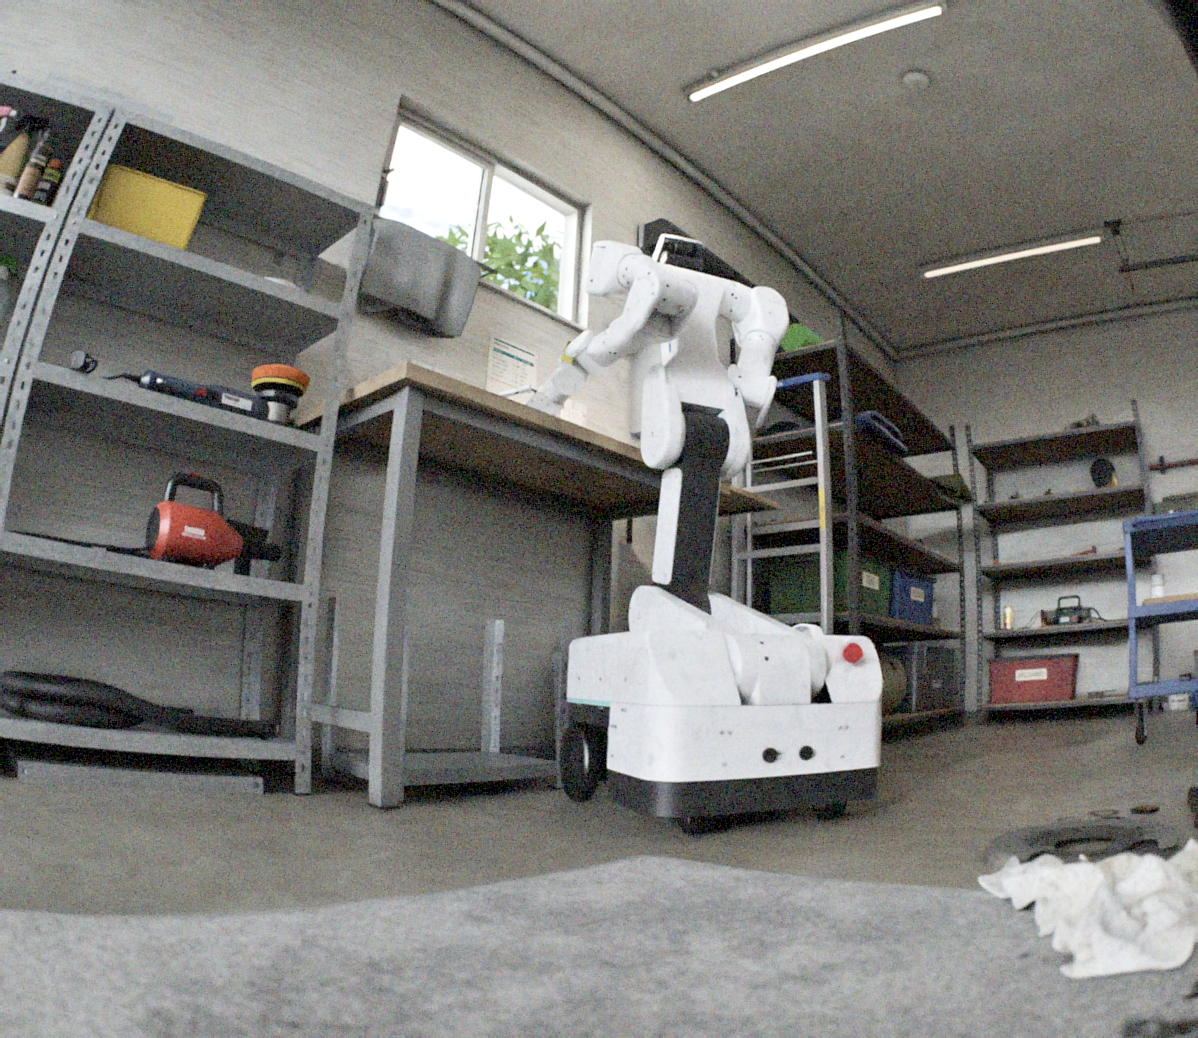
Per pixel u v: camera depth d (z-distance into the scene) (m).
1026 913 0.653
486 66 2.494
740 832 1.313
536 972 0.599
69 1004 0.339
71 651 1.348
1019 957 0.531
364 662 1.933
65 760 1.121
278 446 1.642
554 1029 0.476
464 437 1.906
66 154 1.304
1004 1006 0.434
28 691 1.077
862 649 1.498
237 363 1.736
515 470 2.197
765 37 2.501
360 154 2.053
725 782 1.285
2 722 0.980
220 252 1.704
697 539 1.788
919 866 0.958
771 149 3.245
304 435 1.542
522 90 2.631
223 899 0.689
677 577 1.775
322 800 1.405
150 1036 0.341
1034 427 4.574
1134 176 2.797
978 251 3.855
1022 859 0.836
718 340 3.130
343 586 1.914
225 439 1.589
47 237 1.194
